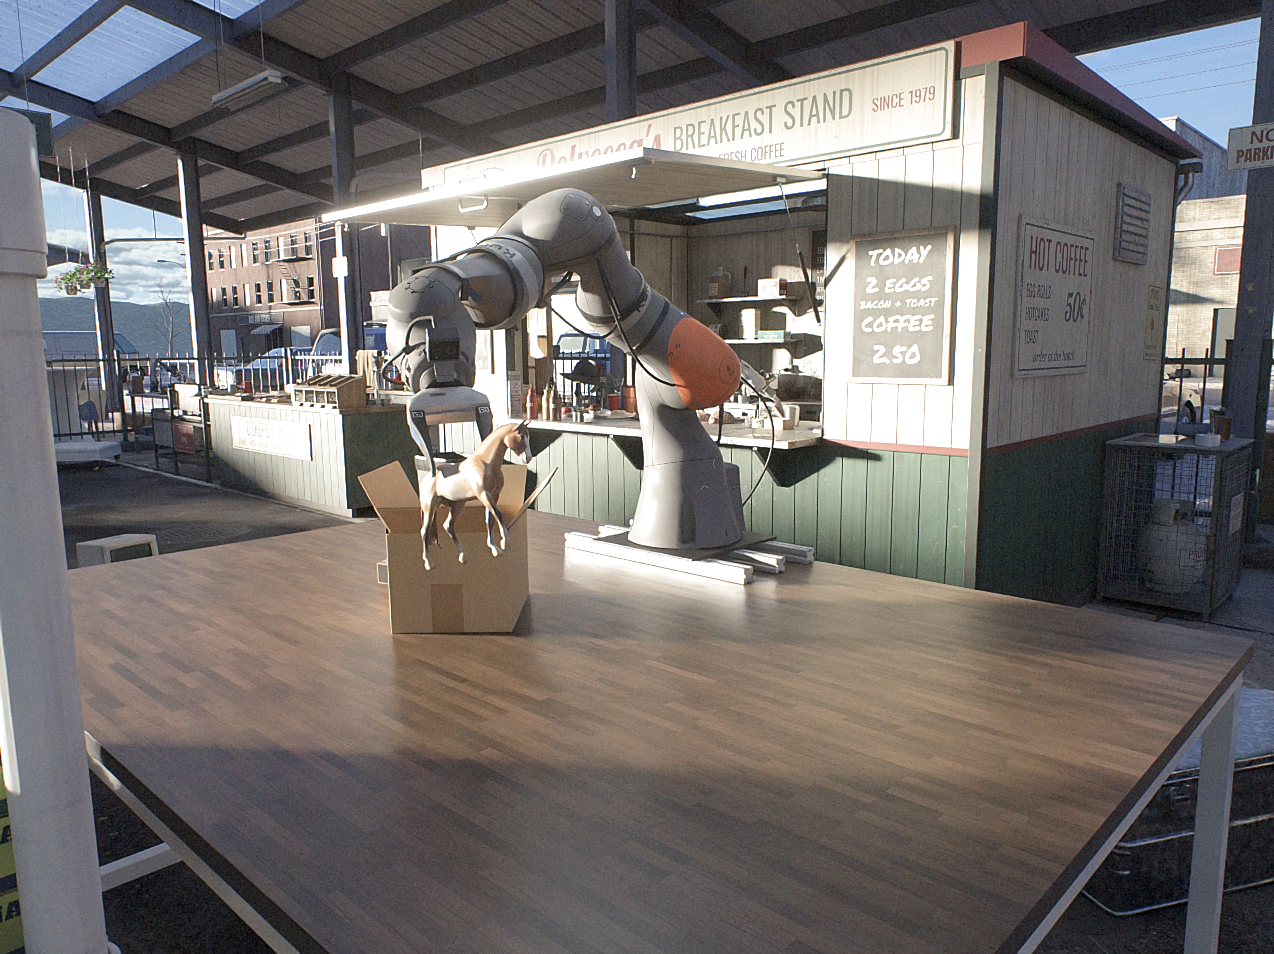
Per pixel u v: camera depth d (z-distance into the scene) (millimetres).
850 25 8895
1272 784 2185
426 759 996
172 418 9575
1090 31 8420
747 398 6710
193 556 1984
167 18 10271
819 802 895
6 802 508
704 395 1818
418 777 954
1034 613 1511
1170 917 2105
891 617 1496
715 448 1898
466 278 1337
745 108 4042
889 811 876
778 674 1243
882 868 781
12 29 11962
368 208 4227
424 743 1036
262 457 8035
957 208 3461
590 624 1473
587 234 1572
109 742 1047
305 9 10285
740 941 687
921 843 820
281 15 10109
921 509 3705
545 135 13200
